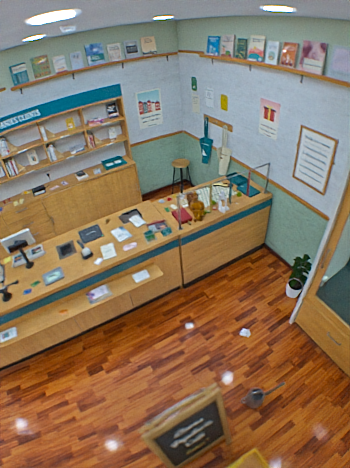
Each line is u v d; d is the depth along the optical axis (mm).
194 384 2467
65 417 2224
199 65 3427
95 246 2675
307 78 2150
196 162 4632
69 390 2437
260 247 3777
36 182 3738
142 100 3899
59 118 3412
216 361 2634
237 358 2639
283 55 2193
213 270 3469
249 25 2396
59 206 3764
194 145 4460
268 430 2066
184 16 2429
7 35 1103
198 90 3708
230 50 2743
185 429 1549
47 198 3595
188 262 3092
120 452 1994
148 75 3711
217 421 1726
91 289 2575
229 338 2820
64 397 2378
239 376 2491
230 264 3604
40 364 2646
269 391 2244
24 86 2839
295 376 2421
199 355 2698
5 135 3131
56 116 3374
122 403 2345
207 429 1701
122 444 2049
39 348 2644
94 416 2244
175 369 2597
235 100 3139
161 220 2852
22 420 2167
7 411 2221
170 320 3040
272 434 2034
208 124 3861
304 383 2353
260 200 3151
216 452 1968
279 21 2081
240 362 2602
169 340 2850
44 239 3908
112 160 4143
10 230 3522
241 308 3093
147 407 2313
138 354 2740
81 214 4035
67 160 3820
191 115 4158
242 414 2206
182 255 2969
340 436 1912
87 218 4131
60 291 2376
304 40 1955
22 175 3333
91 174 3878
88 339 2888
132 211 3067
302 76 2182
